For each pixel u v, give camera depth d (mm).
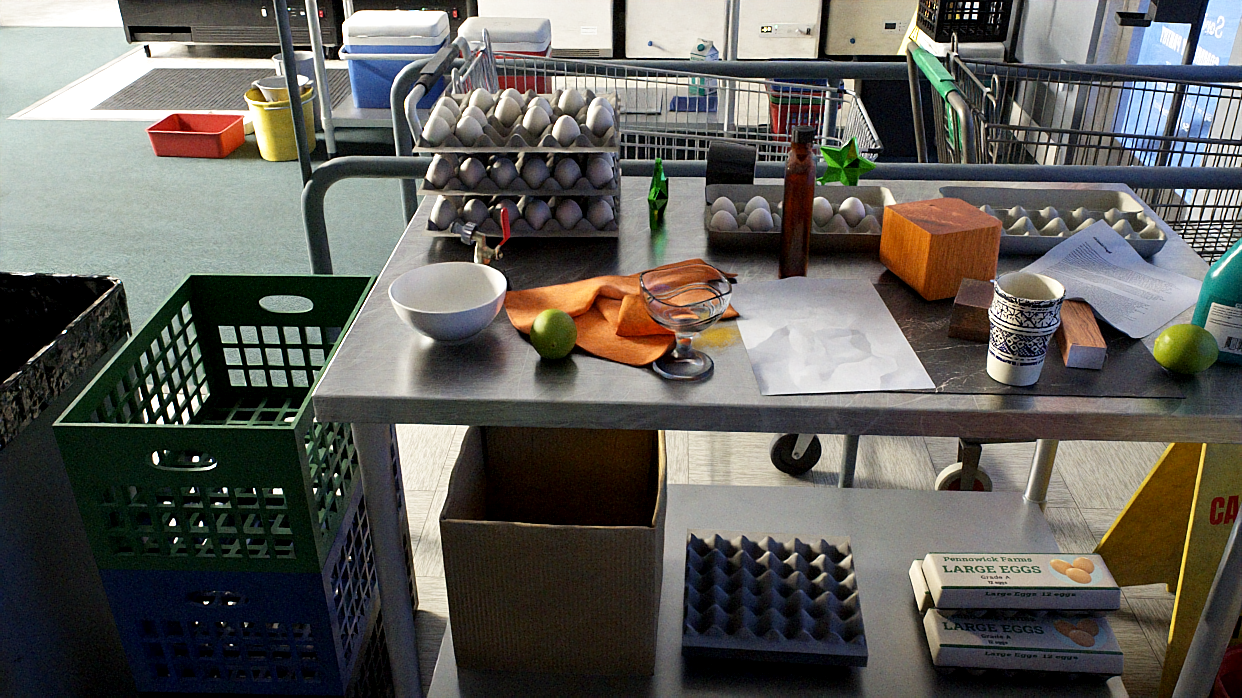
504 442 1895
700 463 2662
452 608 1689
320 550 1547
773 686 1715
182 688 1678
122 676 1928
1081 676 1731
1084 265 1568
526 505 1967
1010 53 4546
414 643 1518
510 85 4542
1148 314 1431
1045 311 1211
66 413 1461
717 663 1759
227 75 5844
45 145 4827
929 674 1736
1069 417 1226
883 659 1765
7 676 1638
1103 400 1245
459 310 1421
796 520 2084
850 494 2156
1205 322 1306
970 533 2047
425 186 1594
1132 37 3923
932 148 4747
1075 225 1648
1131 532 2057
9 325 1901
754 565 1906
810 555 1938
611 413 1254
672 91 4837
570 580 1641
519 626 1697
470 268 1422
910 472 2625
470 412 1263
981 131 2188
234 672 1713
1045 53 4544
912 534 2045
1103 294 1480
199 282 1852
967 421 1236
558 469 1915
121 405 1609
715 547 1940
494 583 1657
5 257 3760
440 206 1627
